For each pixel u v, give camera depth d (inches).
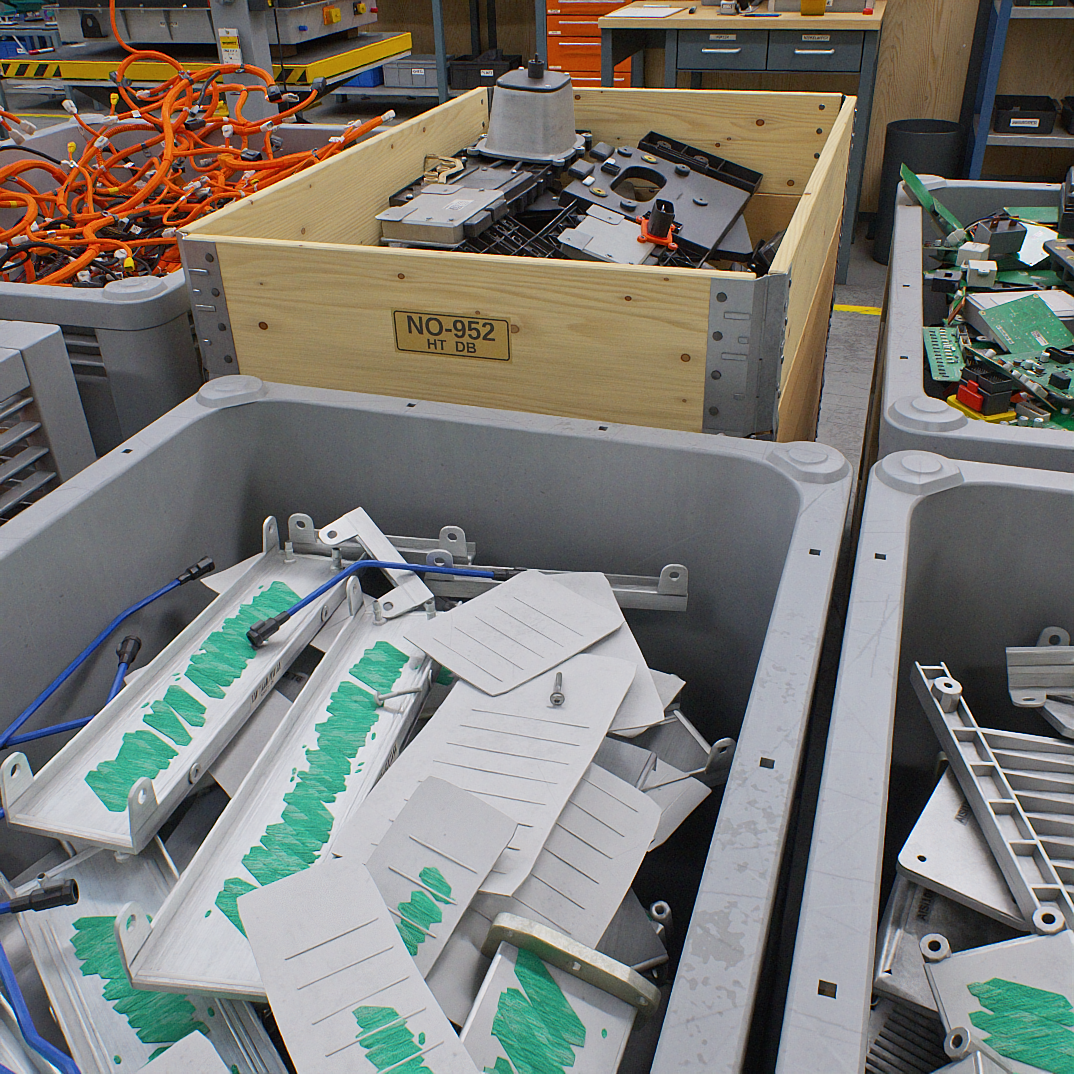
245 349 56.97
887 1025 45.31
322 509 54.37
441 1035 25.12
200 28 174.15
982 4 154.07
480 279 50.64
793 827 49.94
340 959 27.06
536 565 51.75
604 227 70.99
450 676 46.01
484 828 31.35
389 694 39.69
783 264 48.10
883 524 40.22
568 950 28.50
